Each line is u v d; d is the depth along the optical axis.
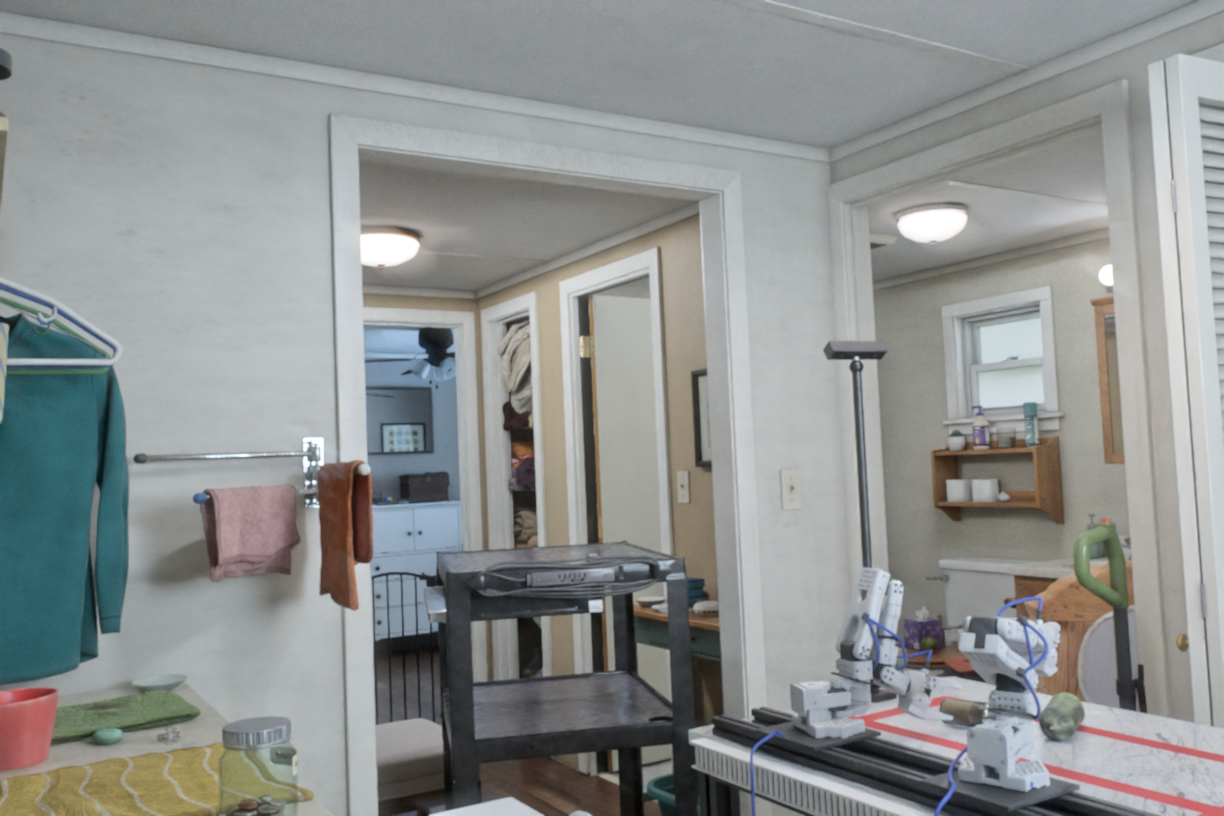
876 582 1.633
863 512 1.971
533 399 4.706
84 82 2.047
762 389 2.893
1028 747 1.368
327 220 2.282
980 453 4.734
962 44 2.332
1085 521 4.463
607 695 2.797
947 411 5.091
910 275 5.271
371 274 4.705
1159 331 2.233
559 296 4.516
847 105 2.705
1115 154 2.300
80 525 1.880
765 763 1.581
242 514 1.956
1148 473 2.240
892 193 2.905
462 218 3.737
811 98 2.641
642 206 3.673
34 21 1.998
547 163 2.567
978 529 4.939
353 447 2.263
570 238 4.138
